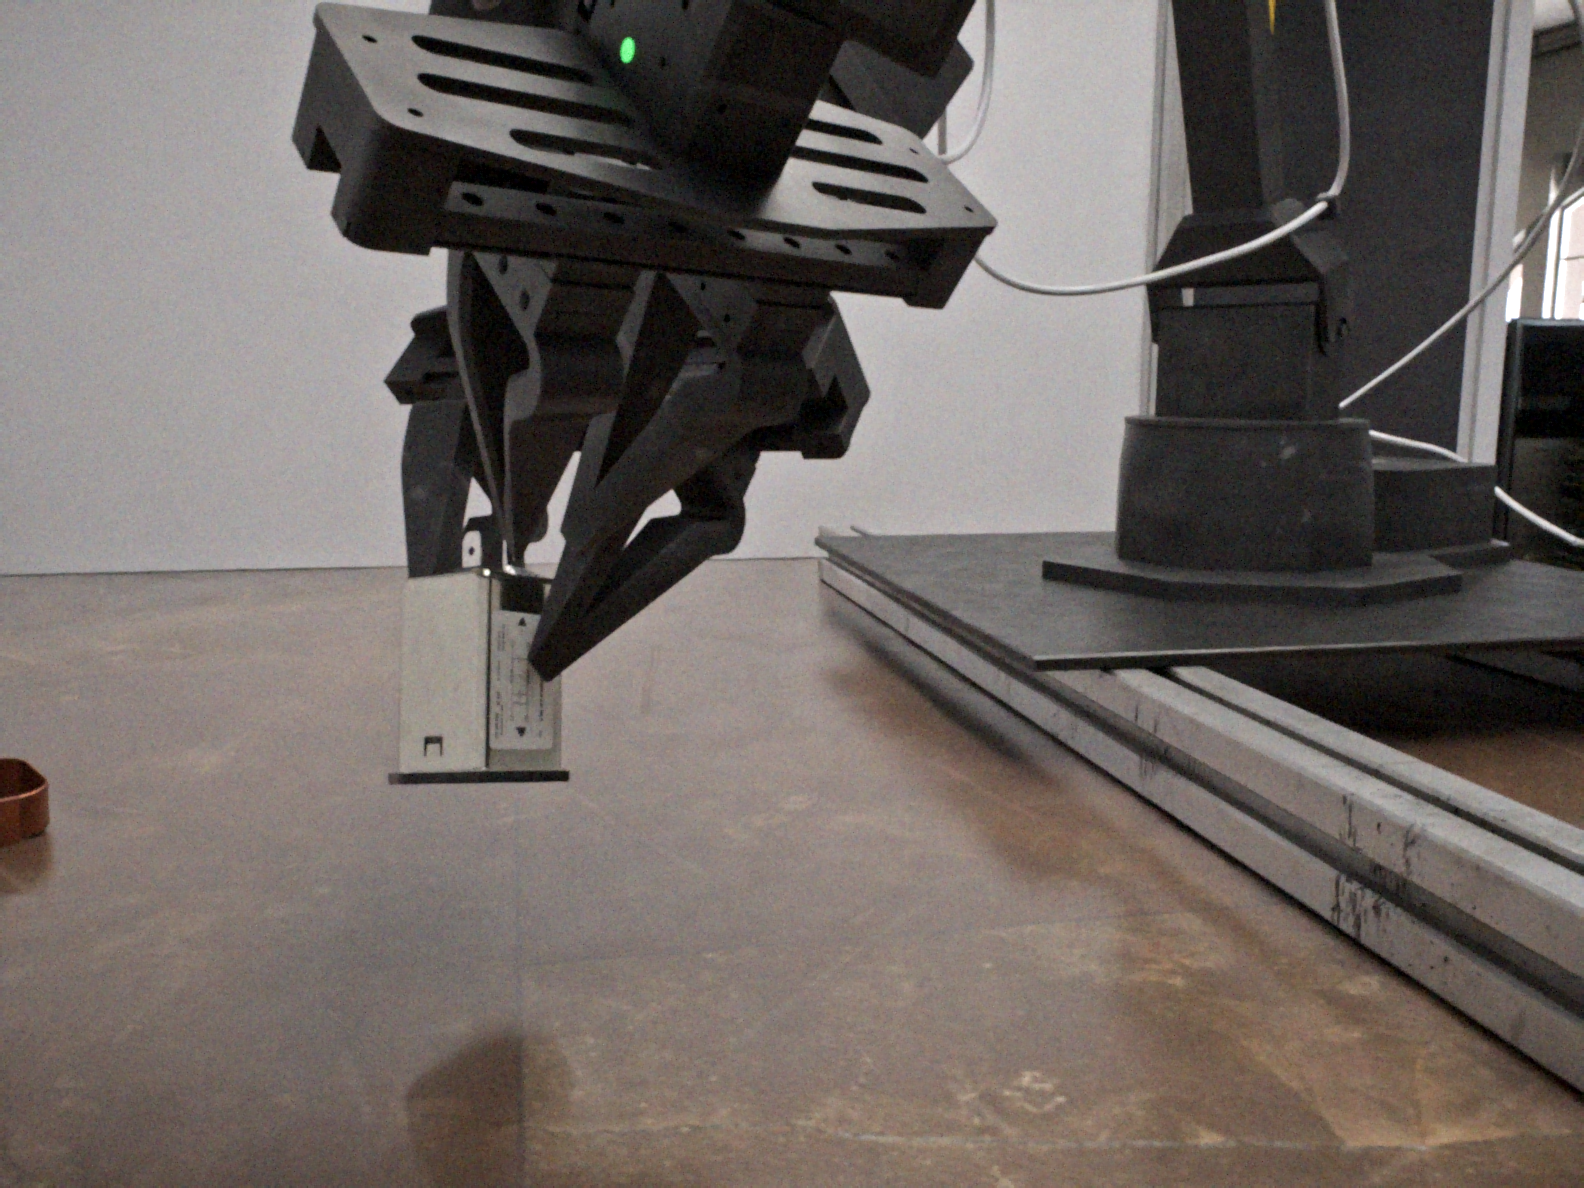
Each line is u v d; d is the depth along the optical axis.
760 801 0.486
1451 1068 0.302
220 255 0.991
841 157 0.306
